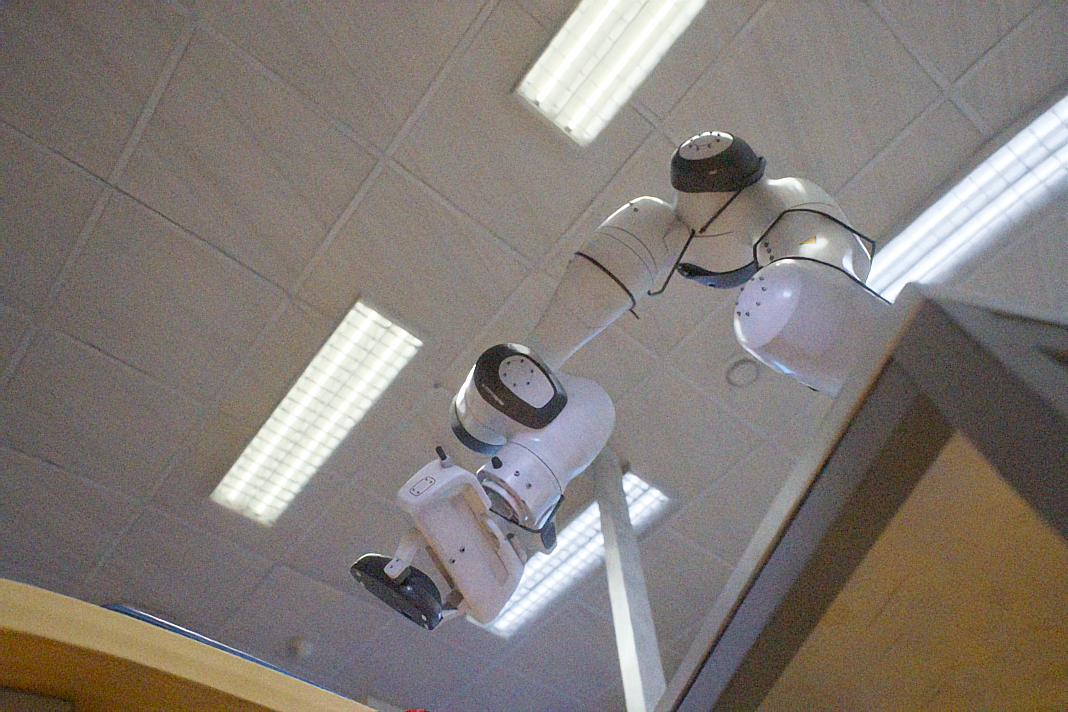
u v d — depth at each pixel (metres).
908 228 2.418
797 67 2.129
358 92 2.122
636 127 2.207
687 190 0.902
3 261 2.382
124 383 2.656
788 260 0.665
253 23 2.015
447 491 0.690
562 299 0.932
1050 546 0.353
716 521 3.162
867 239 0.771
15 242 2.347
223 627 3.429
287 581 3.275
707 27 2.060
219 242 2.366
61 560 3.139
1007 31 2.110
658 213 0.942
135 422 2.755
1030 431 0.218
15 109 2.133
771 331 0.643
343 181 2.269
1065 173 2.321
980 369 0.240
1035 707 0.423
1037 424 0.216
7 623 0.381
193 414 2.744
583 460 0.796
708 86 2.148
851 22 2.069
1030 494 0.214
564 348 0.950
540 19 2.030
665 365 2.694
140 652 0.407
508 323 2.571
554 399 0.786
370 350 2.547
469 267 2.444
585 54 2.081
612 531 2.460
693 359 2.686
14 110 2.134
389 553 3.200
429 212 2.332
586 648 3.627
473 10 2.014
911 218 2.363
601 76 2.115
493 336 2.599
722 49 2.094
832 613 0.378
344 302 2.502
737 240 0.929
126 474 2.893
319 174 2.254
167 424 2.765
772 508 0.353
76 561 3.148
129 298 2.466
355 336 2.546
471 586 0.744
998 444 0.228
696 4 1.993
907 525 0.343
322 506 3.029
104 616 0.408
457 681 3.740
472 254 2.418
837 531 0.306
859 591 0.369
